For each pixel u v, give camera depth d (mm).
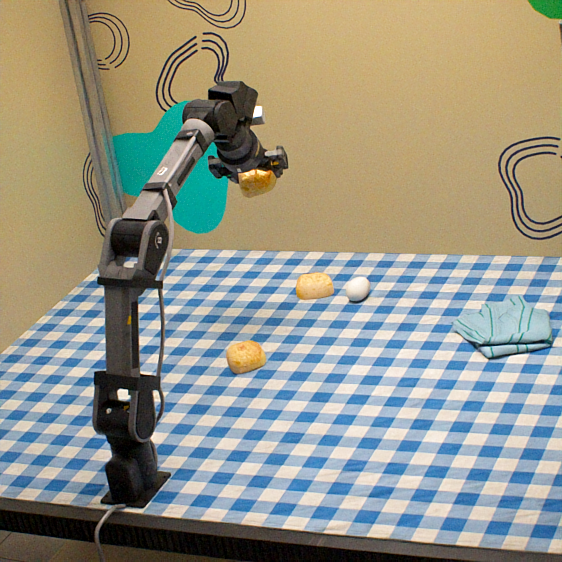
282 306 2891
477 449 2291
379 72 2876
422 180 2944
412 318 2752
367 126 2939
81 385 2711
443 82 2833
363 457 2325
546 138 2800
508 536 2061
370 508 2187
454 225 2960
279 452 2380
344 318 2798
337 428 2422
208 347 2775
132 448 2291
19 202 2937
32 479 2420
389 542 2103
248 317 2869
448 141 2884
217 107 2409
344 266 3021
